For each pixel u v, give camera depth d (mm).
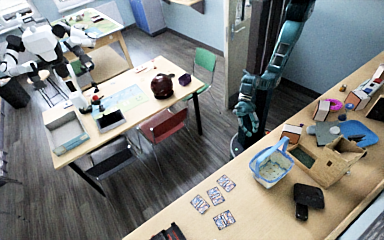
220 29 3309
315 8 2011
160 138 1940
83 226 1964
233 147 1963
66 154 1604
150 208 1963
